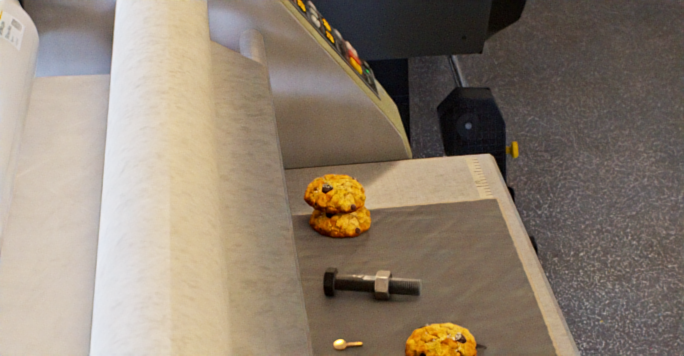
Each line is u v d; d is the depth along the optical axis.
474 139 3.998
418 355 1.893
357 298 2.048
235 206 1.742
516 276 2.080
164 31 1.766
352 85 2.385
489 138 3.998
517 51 5.481
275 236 1.726
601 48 5.473
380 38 3.301
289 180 2.366
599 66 5.330
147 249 1.314
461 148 4.005
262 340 1.508
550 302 2.021
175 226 1.354
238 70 2.125
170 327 1.203
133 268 1.291
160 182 1.425
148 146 1.496
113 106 1.649
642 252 4.185
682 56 5.377
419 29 3.297
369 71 2.505
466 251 2.146
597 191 4.510
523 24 5.709
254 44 2.257
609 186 4.535
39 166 1.920
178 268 1.289
